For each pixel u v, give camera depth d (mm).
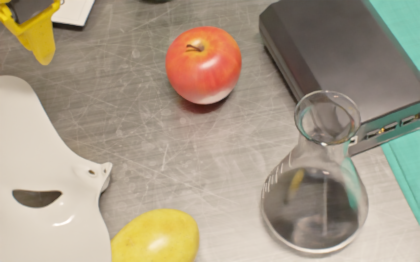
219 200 583
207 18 697
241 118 628
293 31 620
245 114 631
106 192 592
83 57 676
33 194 594
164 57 672
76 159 592
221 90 602
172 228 516
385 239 558
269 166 599
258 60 665
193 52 597
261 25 648
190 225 527
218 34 602
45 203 589
